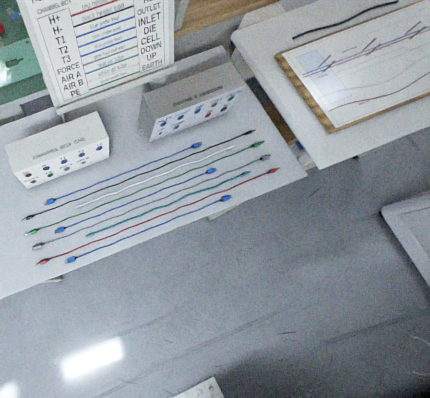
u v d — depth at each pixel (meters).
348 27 1.013
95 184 0.968
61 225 0.937
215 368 1.502
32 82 1.101
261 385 1.469
